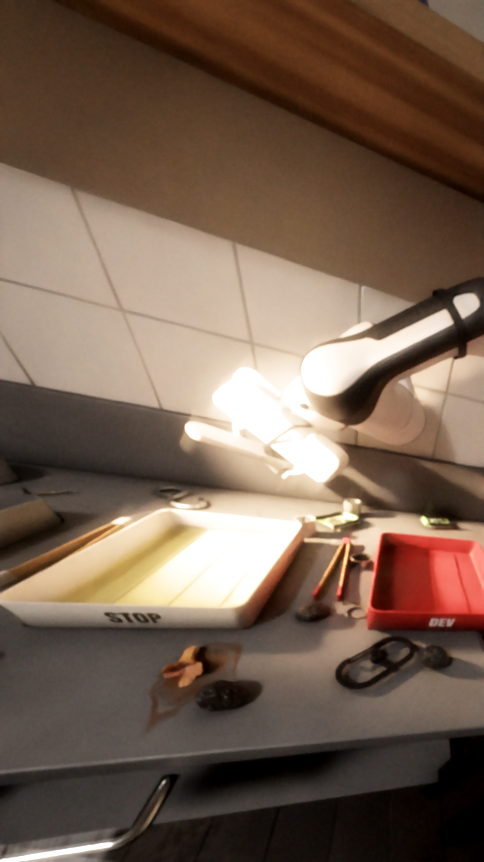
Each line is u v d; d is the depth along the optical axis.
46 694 0.225
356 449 0.580
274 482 0.604
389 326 0.299
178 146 0.326
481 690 0.315
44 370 0.439
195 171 0.339
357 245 0.399
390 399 0.356
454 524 0.661
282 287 0.414
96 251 0.368
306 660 0.300
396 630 0.363
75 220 0.348
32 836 0.525
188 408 0.501
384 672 0.298
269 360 0.471
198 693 0.230
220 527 0.444
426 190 0.374
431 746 0.807
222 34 0.257
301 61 0.263
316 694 0.271
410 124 0.298
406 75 0.252
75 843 0.196
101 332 0.419
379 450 0.598
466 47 0.231
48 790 0.578
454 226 0.400
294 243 0.390
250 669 0.278
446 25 0.223
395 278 0.428
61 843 0.195
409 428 0.424
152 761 0.208
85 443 0.503
